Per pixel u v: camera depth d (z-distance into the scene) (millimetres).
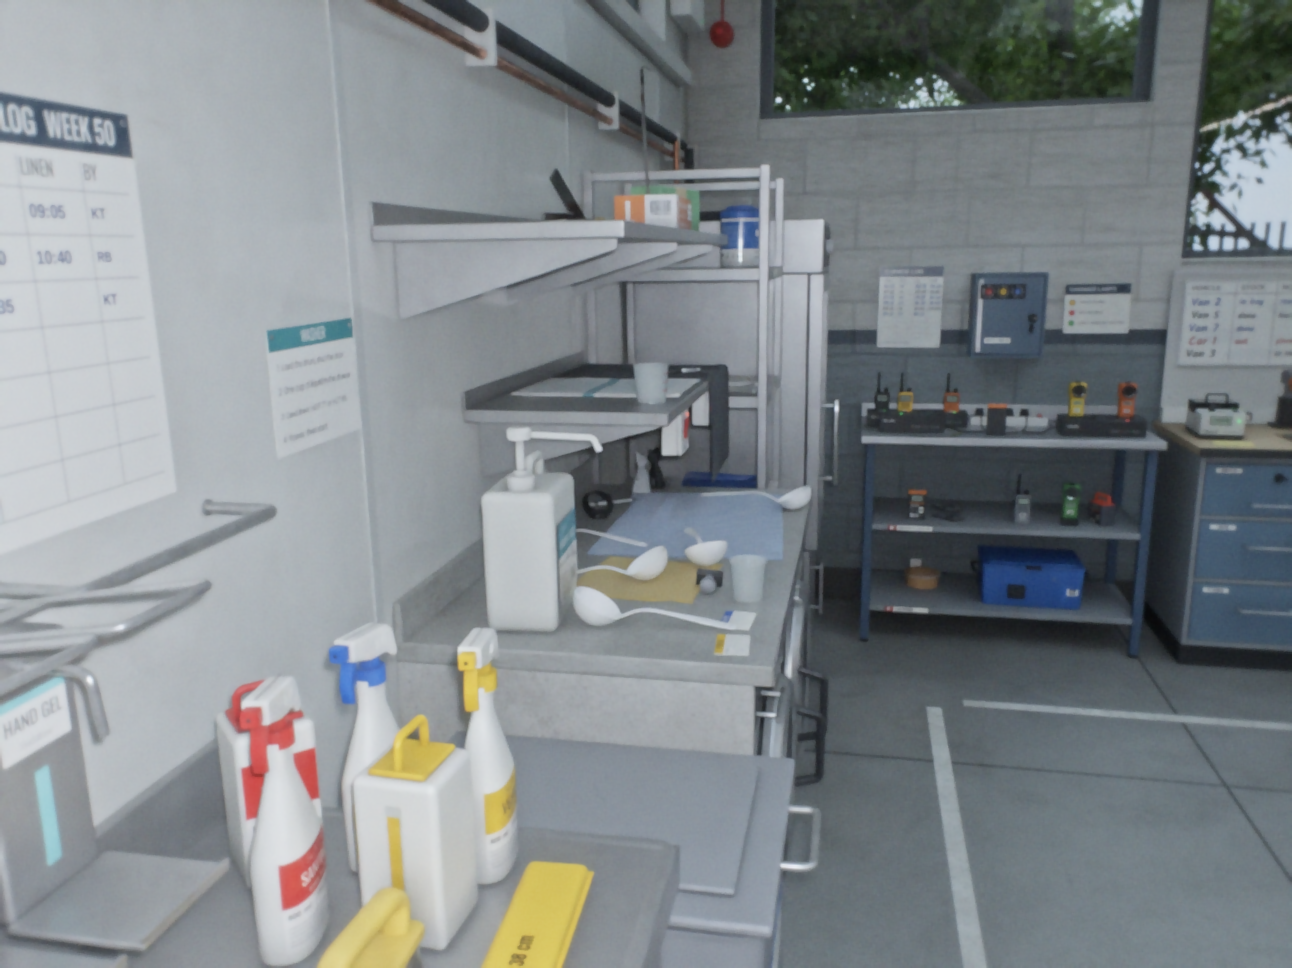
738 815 1397
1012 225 4187
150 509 1099
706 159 4373
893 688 3717
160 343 1107
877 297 4354
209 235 1184
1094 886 2548
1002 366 4315
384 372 1628
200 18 1158
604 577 2019
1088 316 4189
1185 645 3882
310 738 1083
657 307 3272
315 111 1403
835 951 2321
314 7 1394
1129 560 4383
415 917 975
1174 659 3942
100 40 1010
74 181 975
